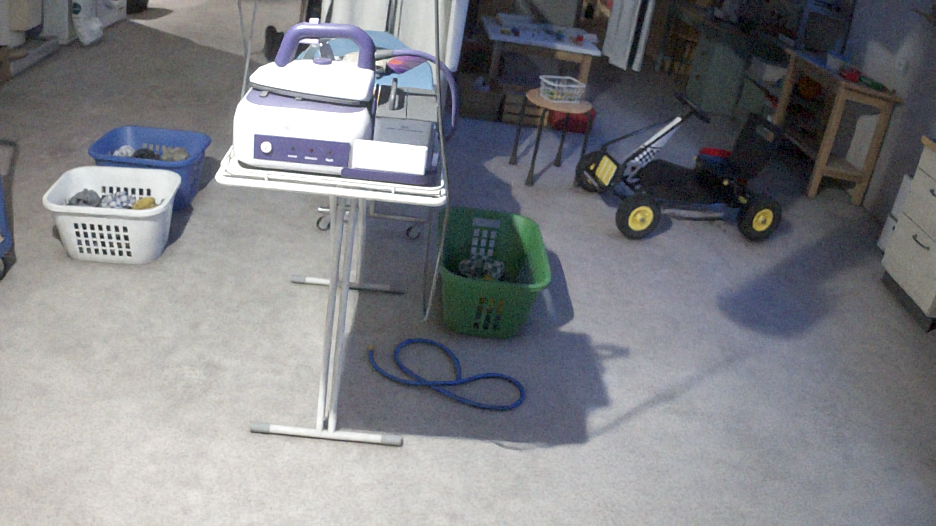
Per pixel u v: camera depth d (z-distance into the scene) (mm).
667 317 2805
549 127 4717
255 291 2555
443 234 1392
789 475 2061
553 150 4324
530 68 6136
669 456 2092
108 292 2401
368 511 1765
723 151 4482
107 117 3873
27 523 1492
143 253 2556
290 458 1882
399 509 1786
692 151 4783
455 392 2232
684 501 1929
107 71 4660
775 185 4474
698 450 2129
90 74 4570
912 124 3925
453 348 2433
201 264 2657
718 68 5663
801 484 2028
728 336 2742
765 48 5572
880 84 4006
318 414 1960
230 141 3758
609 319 2733
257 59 5269
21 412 1813
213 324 2345
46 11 5011
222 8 6899
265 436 1938
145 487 1694
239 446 1887
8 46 4214
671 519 1863
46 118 3770
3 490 1556
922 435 2294
